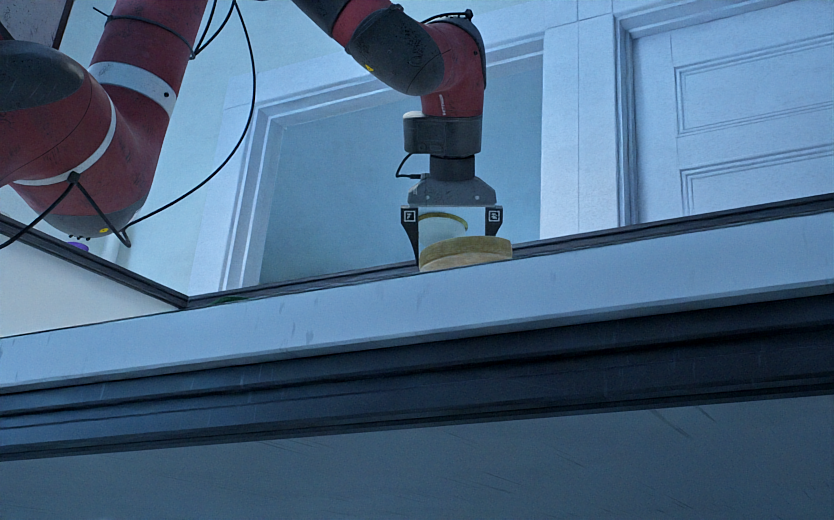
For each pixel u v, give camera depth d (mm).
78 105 848
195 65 2895
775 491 769
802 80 2100
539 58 2414
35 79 807
